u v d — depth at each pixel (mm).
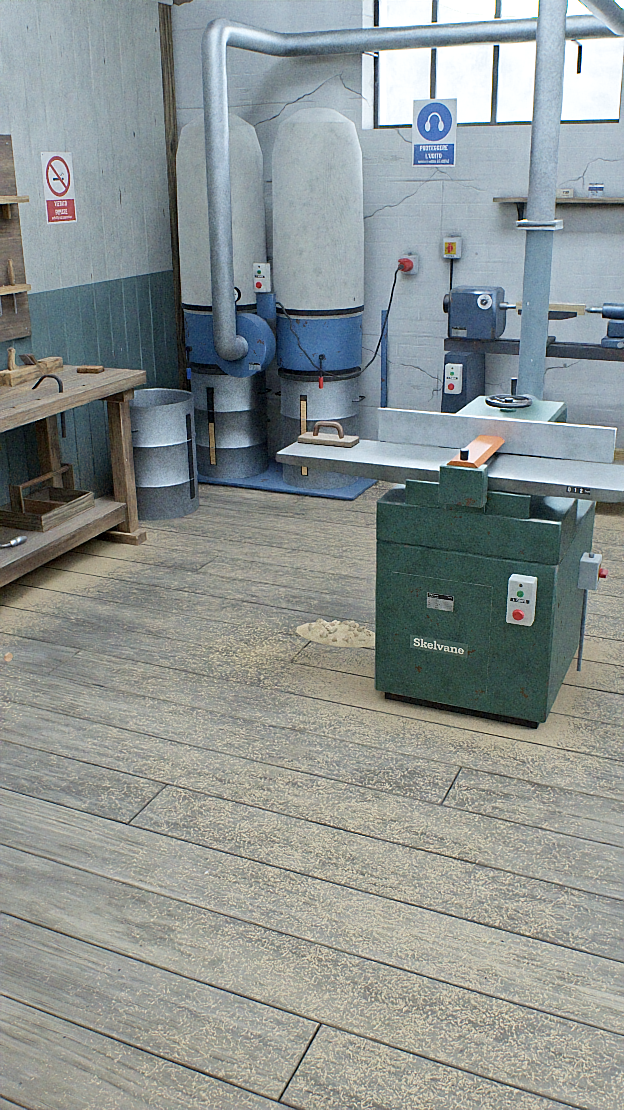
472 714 3371
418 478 3142
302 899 2528
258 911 2489
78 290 5300
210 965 2316
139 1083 2008
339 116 5128
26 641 3965
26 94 4720
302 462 3293
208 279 5522
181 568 4681
